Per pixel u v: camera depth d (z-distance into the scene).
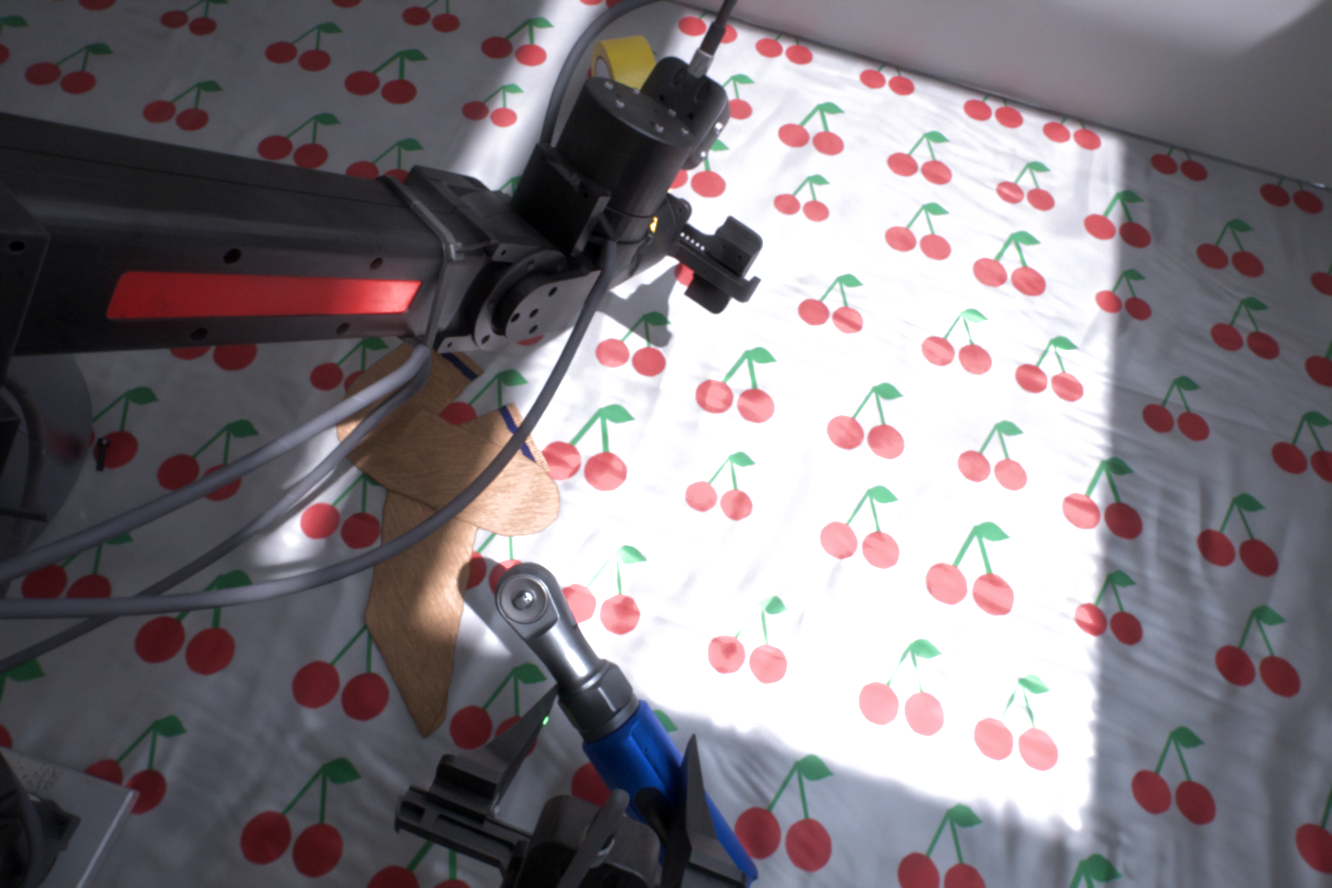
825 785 0.527
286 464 0.585
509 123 0.743
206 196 0.248
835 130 0.779
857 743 0.540
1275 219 0.784
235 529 0.561
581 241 0.414
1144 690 0.575
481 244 0.319
